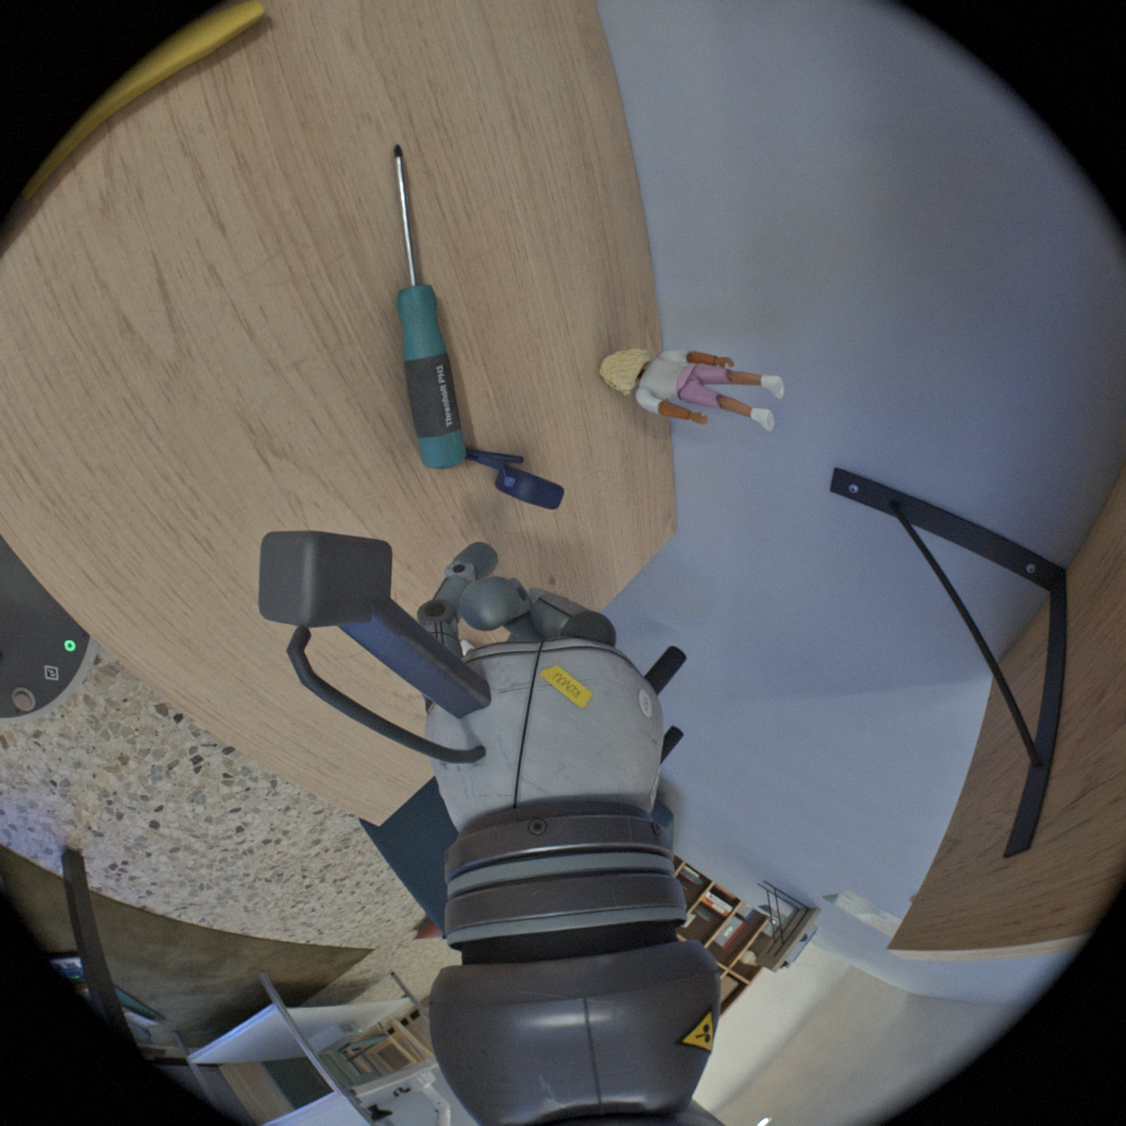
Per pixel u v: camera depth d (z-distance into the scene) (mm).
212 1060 771
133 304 108
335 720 270
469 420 262
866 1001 1671
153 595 159
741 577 494
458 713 109
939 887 170
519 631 166
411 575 276
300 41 86
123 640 151
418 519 264
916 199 150
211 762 880
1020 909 82
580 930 70
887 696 420
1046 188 80
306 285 162
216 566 182
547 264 250
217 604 188
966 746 354
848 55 105
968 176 115
